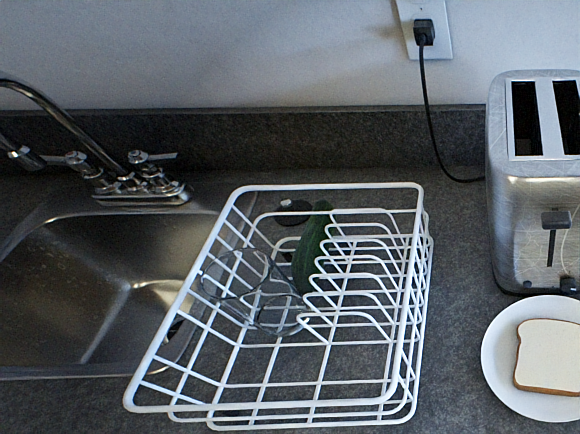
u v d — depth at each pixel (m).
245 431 0.418
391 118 0.583
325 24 0.489
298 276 0.456
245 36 0.497
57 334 0.598
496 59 0.532
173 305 0.371
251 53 0.514
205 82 0.544
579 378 0.433
